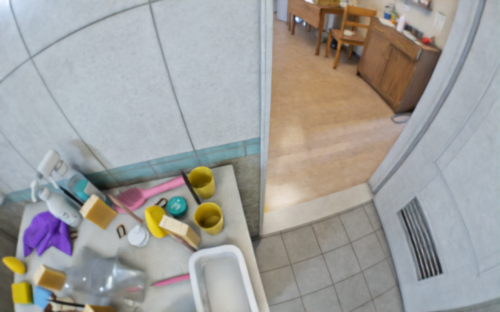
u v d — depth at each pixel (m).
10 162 0.319
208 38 0.297
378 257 1.009
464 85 0.470
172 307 0.328
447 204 0.606
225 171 0.545
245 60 0.344
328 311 0.850
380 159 1.484
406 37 1.369
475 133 0.451
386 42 1.635
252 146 0.528
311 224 1.197
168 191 0.509
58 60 0.229
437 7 1.087
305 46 2.863
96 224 0.403
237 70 0.356
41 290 0.270
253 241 1.150
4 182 0.353
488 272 0.294
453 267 0.498
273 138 1.664
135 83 0.319
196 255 0.352
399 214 0.983
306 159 1.519
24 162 0.342
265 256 1.089
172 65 0.316
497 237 0.301
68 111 0.306
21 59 0.185
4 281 0.404
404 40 1.363
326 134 1.674
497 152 0.346
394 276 0.910
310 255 1.074
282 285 0.975
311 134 1.679
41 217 0.406
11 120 0.249
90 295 0.317
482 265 0.338
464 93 0.479
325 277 0.981
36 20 0.158
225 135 0.476
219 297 0.345
